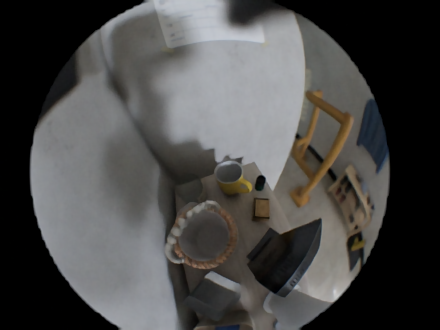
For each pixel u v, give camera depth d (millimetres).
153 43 124
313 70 555
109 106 161
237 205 367
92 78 77
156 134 344
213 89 277
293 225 861
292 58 177
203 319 100
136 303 57
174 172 499
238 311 122
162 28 90
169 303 116
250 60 209
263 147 505
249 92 297
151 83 218
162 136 356
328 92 553
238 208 360
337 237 501
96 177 120
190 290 205
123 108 221
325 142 975
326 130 885
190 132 373
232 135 420
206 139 410
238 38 148
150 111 280
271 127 422
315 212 836
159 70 196
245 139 447
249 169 449
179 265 264
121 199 171
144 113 278
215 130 389
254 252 253
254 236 288
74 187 70
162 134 350
